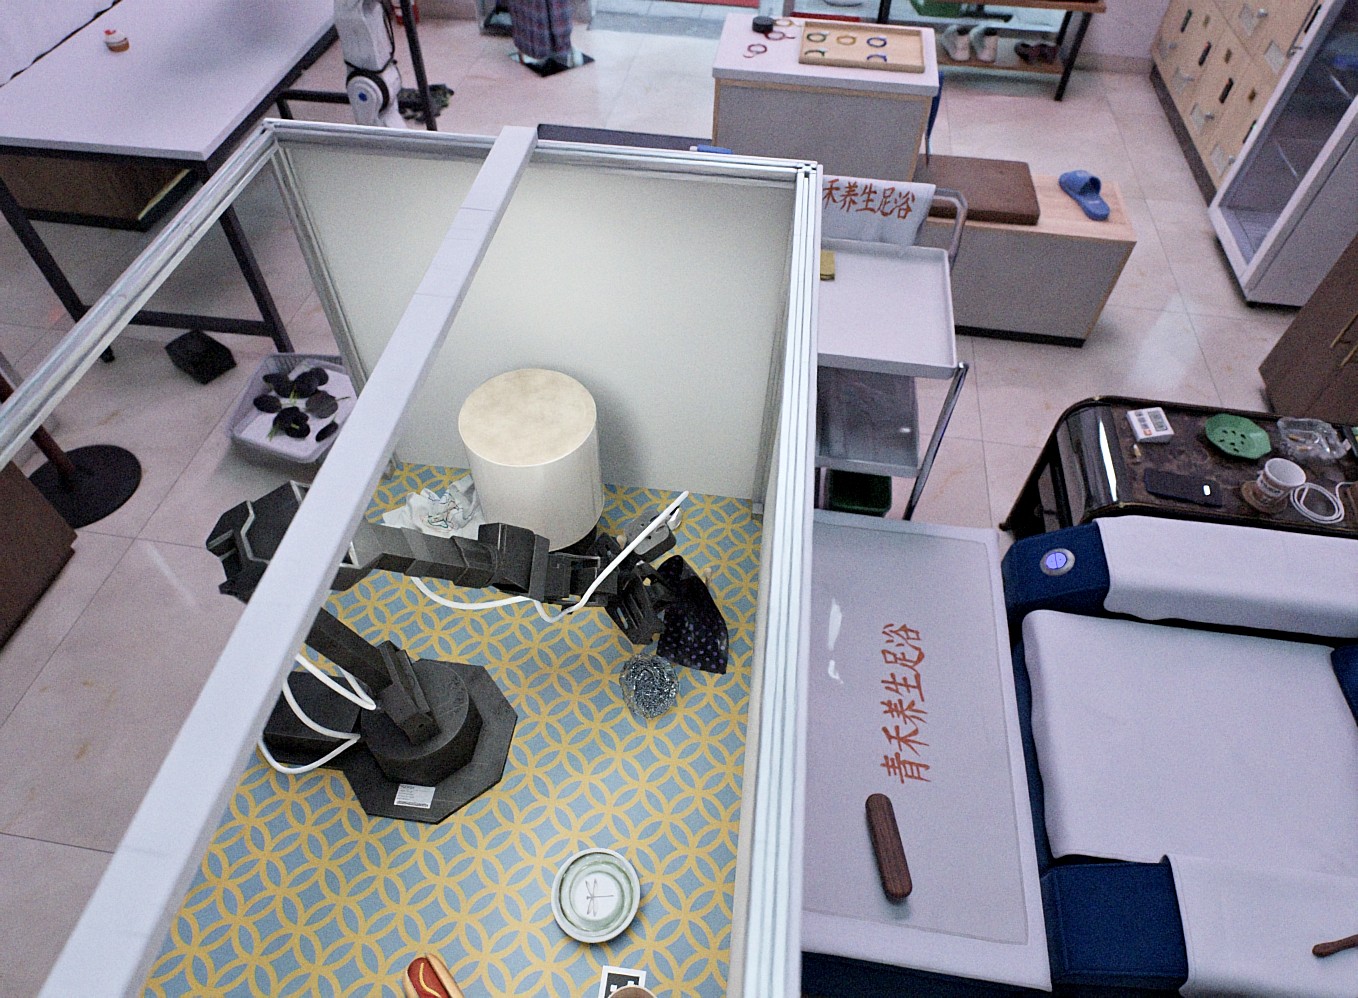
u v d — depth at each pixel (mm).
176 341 2783
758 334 1052
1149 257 3322
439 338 668
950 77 4322
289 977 875
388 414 606
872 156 2531
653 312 1046
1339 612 1611
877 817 1419
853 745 1546
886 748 1543
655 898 930
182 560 2323
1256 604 1628
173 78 2422
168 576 2289
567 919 902
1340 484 1866
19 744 1980
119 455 2539
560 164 888
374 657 873
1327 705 1602
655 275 1004
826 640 1687
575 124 3944
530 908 921
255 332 2643
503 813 987
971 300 2871
